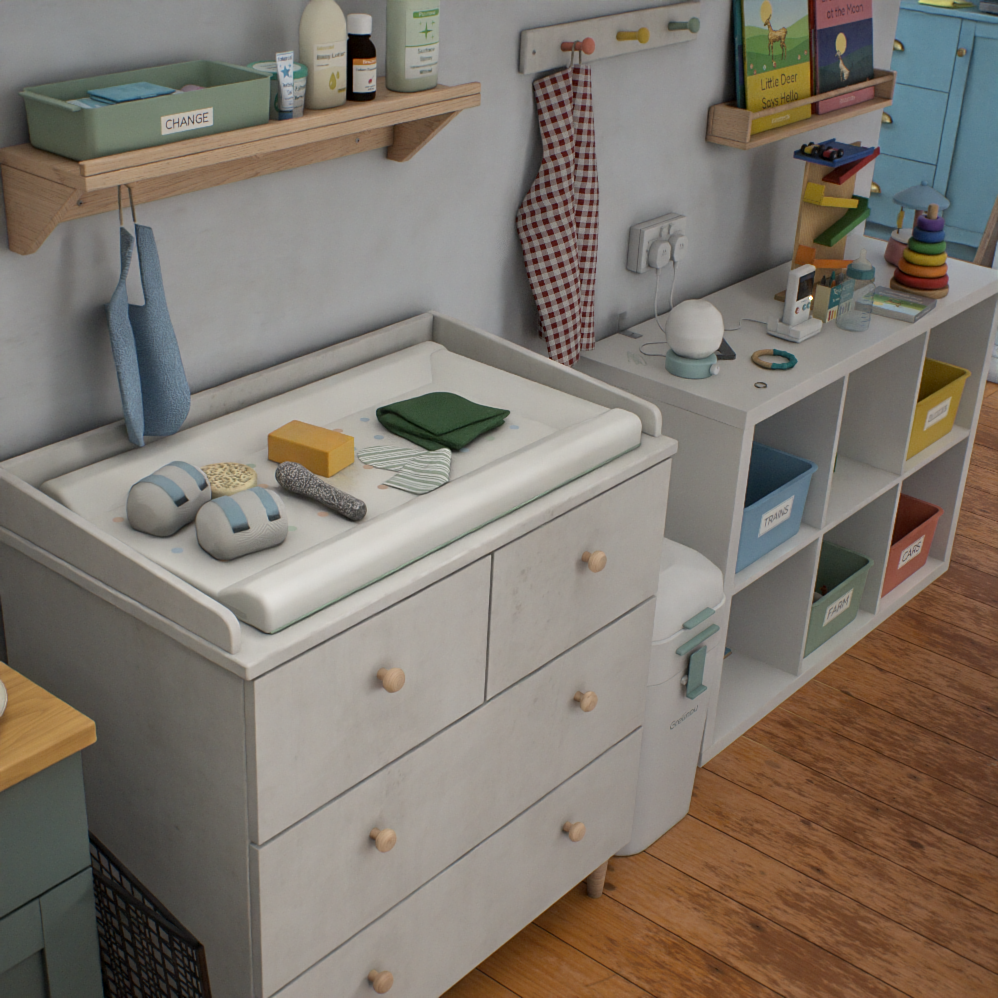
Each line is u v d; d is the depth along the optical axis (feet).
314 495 6.695
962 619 11.991
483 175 8.551
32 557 6.476
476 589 6.747
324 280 7.847
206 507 6.249
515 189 8.812
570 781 8.009
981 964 8.635
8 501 6.480
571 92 8.629
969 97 19.361
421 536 6.456
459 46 8.057
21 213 6.198
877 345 10.109
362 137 7.643
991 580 12.568
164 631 6.007
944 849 9.512
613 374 9.526
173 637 5.979
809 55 10.900
